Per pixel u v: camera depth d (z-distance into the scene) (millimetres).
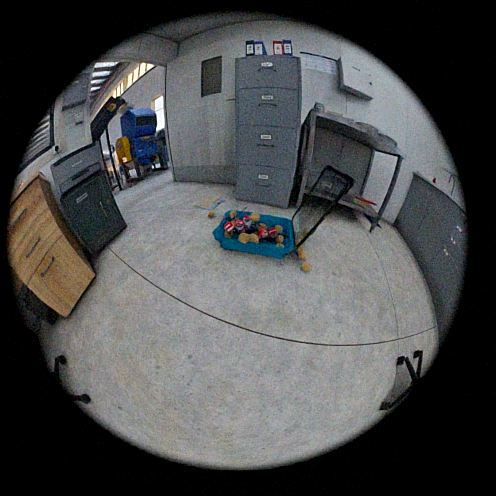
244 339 379
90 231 558
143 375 217
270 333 392
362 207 789
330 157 1025
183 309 457
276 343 361
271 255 654
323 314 420
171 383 225
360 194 1046
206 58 404
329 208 399
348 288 490
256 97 530
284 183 916
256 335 389
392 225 987
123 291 476
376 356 186
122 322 360
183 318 429
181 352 326
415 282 350
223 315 449
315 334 364
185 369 279
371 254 646
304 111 799
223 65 490
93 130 750
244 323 426
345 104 513
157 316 419
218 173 1480
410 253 592
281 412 146
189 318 431
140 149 1977
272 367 294
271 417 135
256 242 642
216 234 657
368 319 341
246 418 140
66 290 252
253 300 497
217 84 790
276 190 979
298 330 388
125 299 447
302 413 122
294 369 276
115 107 837
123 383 151
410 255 572
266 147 780
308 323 403
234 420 133
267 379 260
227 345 362
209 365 302
